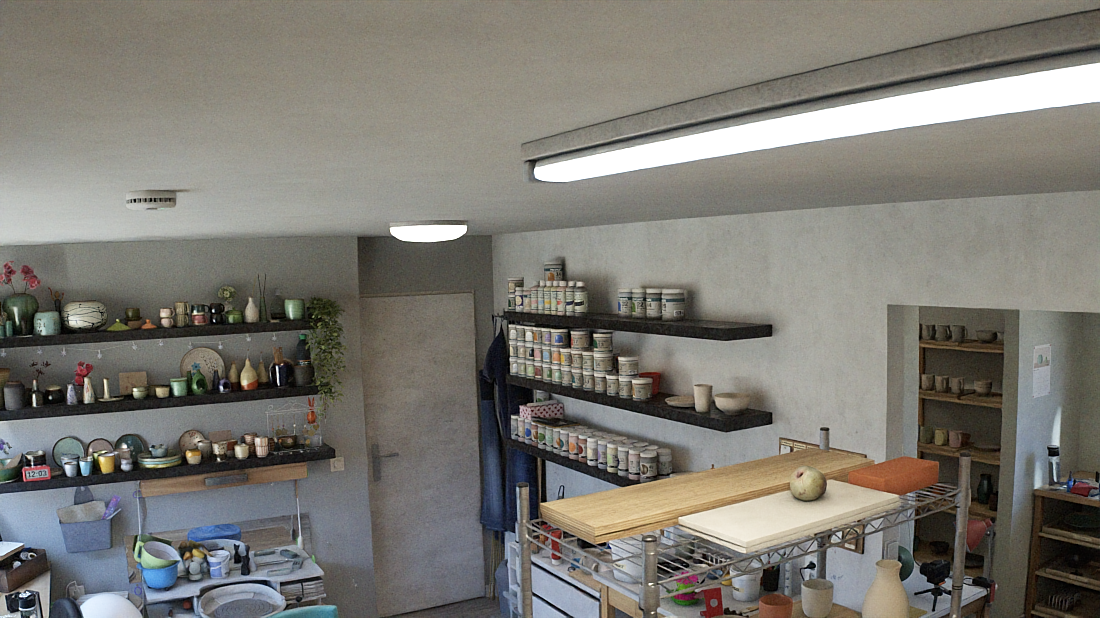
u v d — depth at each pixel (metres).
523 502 1.734
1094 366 4.836
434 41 0.682
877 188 2.312
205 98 0.853
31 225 2.647
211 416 4.660
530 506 5.190
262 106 0.918
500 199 2.485
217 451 4.450
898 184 2.177
